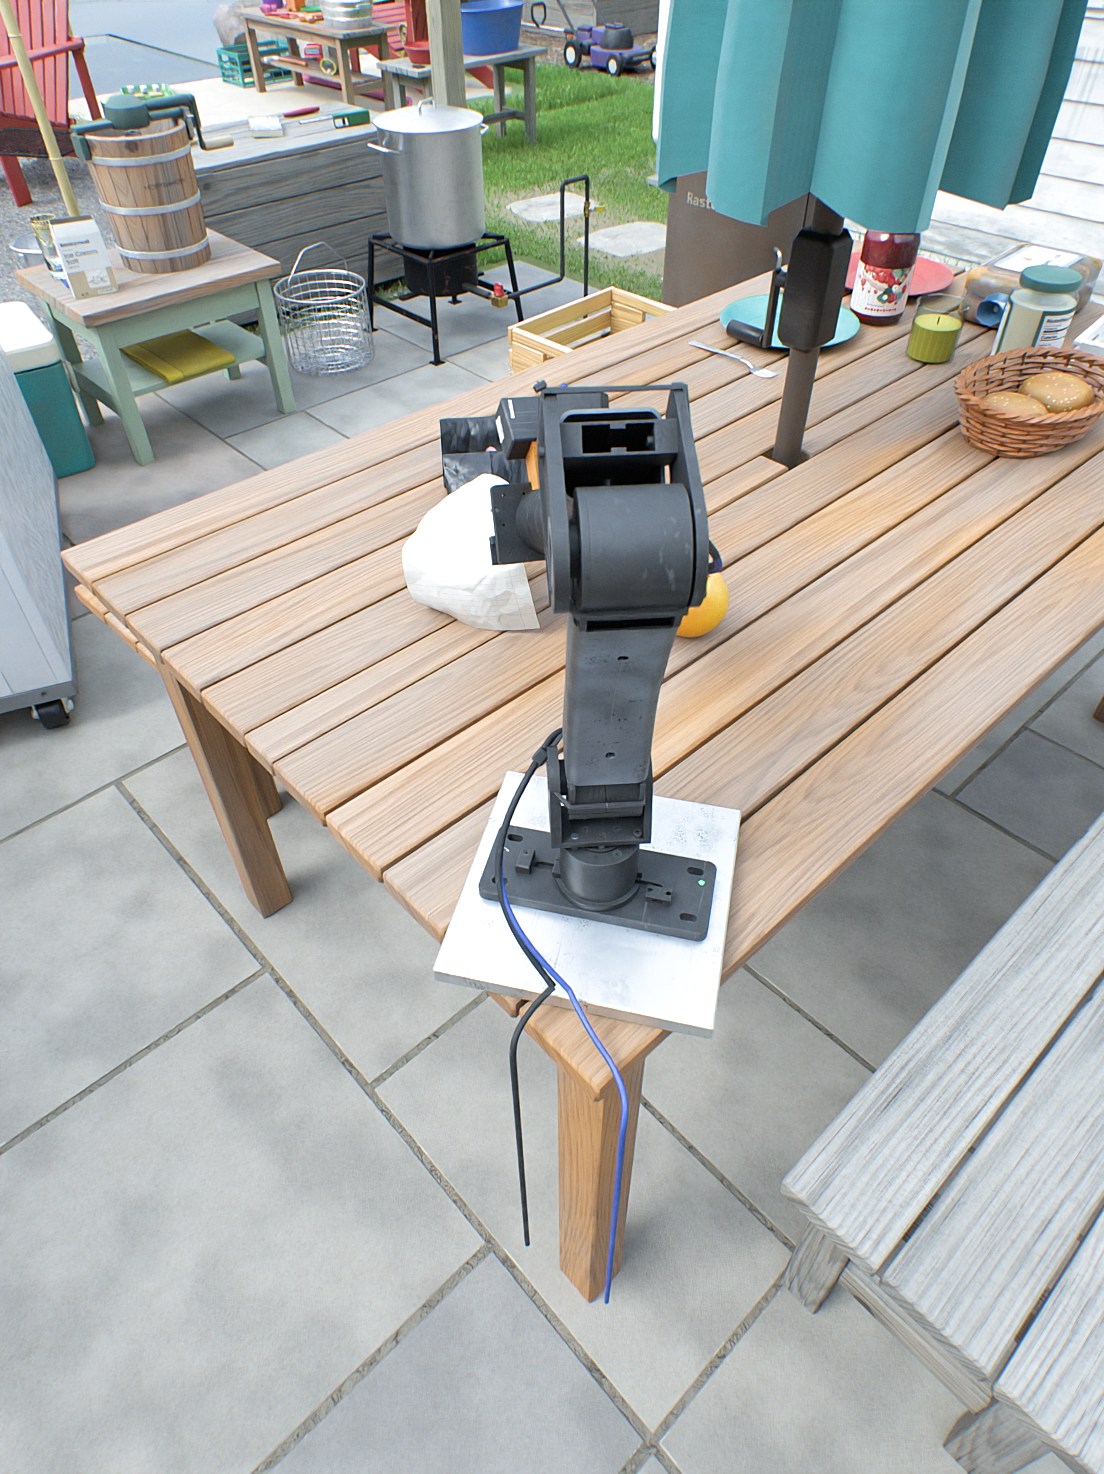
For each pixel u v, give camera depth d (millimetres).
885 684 999
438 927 788
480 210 3267
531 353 2069
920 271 1862
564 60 7163
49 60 4918
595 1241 1090
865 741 939
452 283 3369
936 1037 1039
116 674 2174
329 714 976
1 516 1753
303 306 3747
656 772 914
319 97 6558
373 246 3403
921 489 1284
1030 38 895
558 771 702
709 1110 1427
